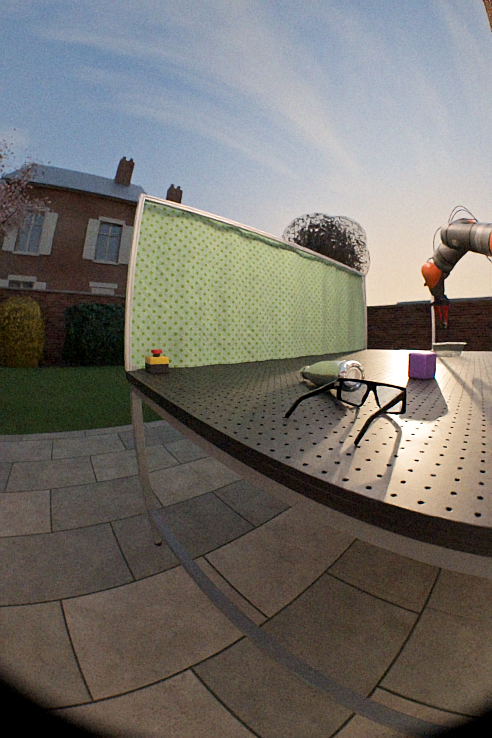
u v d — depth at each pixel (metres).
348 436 0.309
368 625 0.374
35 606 0.238
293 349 1.437
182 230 0.987
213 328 1.102
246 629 0.306
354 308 2.038
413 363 0.686
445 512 0.129
